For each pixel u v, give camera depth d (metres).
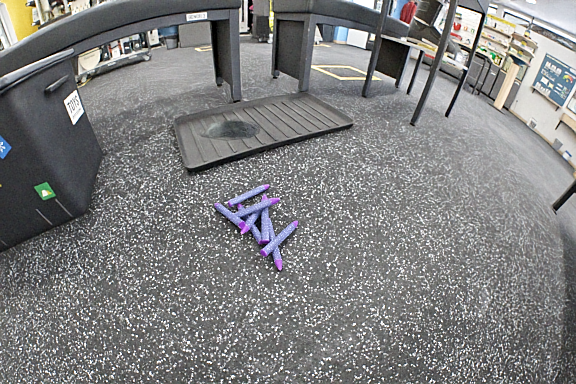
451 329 0.246
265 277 0.328
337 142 0.638
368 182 0.511
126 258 0.319
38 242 0.286
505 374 0.142
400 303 0.295
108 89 1.131
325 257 0.360
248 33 3.885
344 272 0.339
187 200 0.434
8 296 0.163
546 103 1.790
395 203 0.464
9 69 0.192
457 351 0.213
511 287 0.277
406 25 0.890
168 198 0.434
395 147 0.653
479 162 0.670
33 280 0.220
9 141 0.155
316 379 0.215
